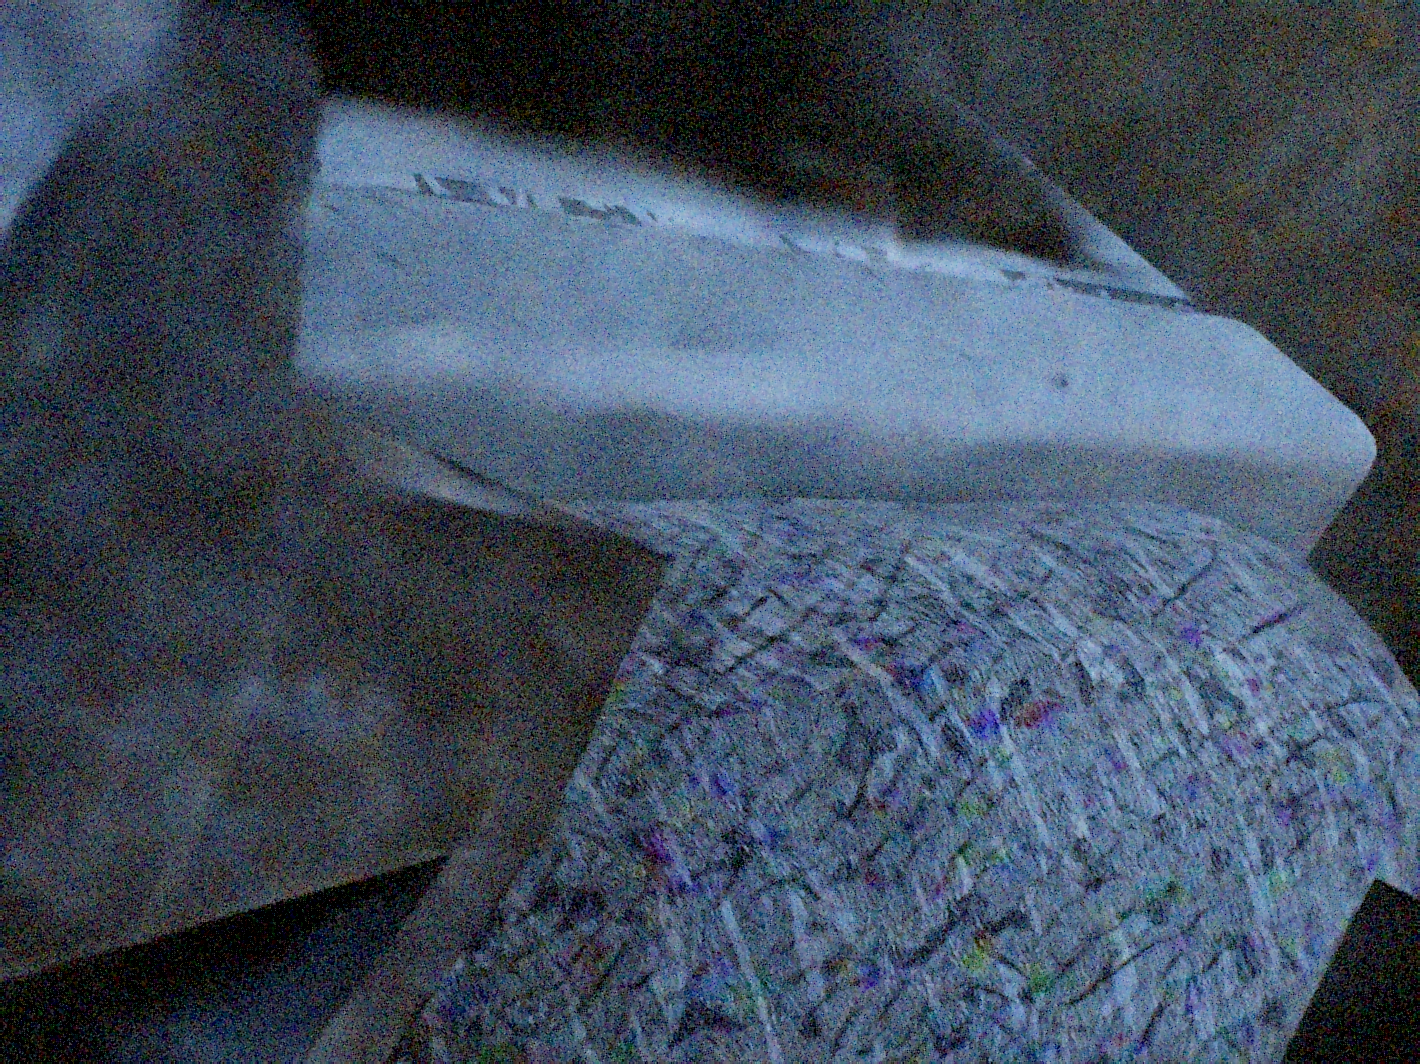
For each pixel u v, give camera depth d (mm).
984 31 549
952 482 362
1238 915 306
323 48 337
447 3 373
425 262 298
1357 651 352
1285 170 523
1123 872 293
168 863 68
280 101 52
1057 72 542
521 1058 227
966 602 298
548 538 92
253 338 56
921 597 294
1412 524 510
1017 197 444
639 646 263
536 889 234
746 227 367
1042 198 451
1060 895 284
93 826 61
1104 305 415
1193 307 450
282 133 52
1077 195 540
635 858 244
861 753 270
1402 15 514
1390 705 349
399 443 100
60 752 57
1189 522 359
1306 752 327
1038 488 377
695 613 272
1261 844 314
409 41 354
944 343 365
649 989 239
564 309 308
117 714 59
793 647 274
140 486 54
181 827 67
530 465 304
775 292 347
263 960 95
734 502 299
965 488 365
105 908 64
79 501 51
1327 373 518
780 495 339
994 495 371
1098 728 299
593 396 305
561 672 105
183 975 94
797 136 409
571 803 242
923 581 297
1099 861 290
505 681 96
